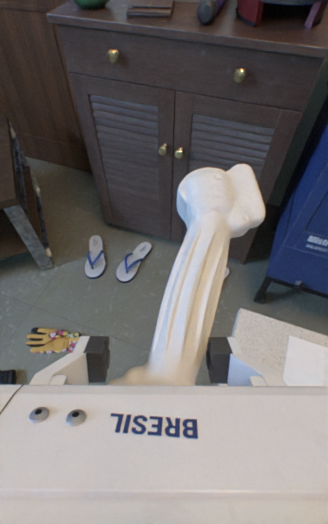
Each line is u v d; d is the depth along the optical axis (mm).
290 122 806
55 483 73
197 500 72
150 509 70
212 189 174
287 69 715
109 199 1351
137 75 859
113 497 73
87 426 89
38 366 1145
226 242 170
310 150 1009
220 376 143
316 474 76
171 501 72
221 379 144
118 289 1332
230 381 142
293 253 933
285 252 943
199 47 746
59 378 120
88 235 1515
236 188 178
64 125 1569
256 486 73
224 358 140
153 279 1359
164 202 1230
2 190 1056
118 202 1344
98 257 1377
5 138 1239
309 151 1014
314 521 68
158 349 146
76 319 1253
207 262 160
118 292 1324
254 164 947
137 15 762
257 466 78
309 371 387
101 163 1188
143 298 1304
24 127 1688
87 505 71
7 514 69
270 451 82
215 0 712
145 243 1459
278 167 921
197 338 146
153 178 1152
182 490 72
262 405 97
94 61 873
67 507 71
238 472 76
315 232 842
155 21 756
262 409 95
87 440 85
